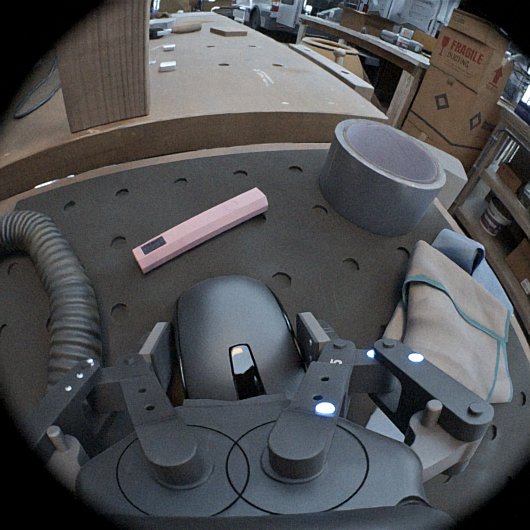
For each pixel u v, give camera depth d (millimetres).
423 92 1379
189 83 329
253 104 301
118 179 221
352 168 200
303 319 134
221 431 61
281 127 323
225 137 309
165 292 168
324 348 103
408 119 1579
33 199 191
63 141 219
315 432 51
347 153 198
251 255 196
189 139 293
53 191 201
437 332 146
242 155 265
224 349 120
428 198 200
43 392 109
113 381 83
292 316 174
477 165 1377
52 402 57
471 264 188
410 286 179
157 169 235
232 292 137
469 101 1107
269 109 298
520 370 170
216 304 131
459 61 1034
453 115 1247
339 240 218
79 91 194
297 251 205
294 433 51
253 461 51
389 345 98
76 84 185
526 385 161
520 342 188
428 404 63
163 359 113
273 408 71
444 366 132
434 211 268
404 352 94
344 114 332
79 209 194
